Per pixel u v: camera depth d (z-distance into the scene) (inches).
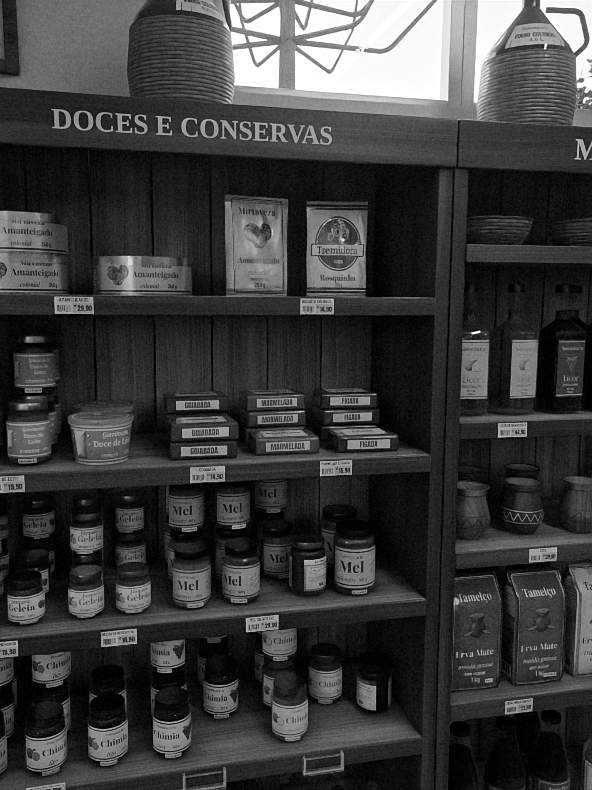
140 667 67.86
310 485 69.45
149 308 50.57
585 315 73.88
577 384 61.51
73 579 53.98
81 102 47.69
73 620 54.14
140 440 61.58
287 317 66.93
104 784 54.10
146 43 52.60
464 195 54.96
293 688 58.51
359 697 63.18
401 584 61.23
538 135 55.21
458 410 57.05
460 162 54.07
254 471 53.74
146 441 61.17
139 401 64.82
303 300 52.96
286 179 65.35
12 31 59.32
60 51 61.00
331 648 65.15
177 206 63.50
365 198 67.21
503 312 71.79
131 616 54.83
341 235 60.01
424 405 57.80
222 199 64.29
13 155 60.07
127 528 62.64
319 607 56.65
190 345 65.23
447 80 72.10
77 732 60.28
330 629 71.77
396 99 70.94
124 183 62.28
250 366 66.71
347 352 68.65
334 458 55.40
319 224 59.54
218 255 64.81
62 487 50.74
